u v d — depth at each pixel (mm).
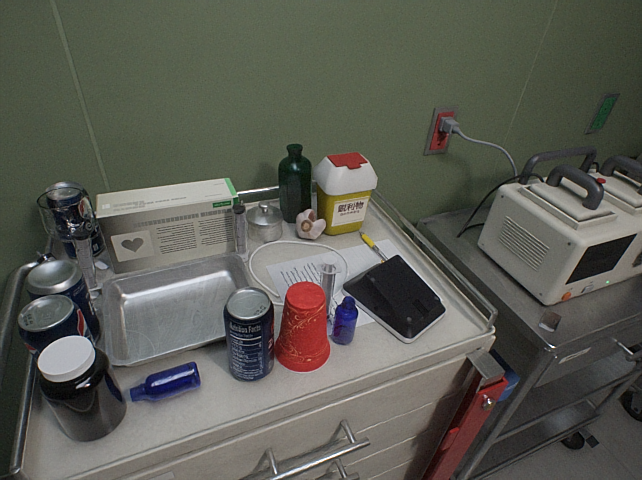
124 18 614
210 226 674
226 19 669
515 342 860
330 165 703
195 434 449
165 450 439
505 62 954
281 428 508
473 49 897
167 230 646
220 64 707
